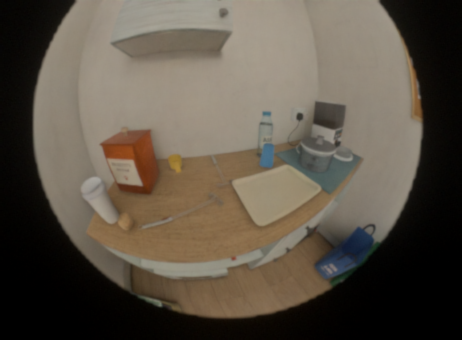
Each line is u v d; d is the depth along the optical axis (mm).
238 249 163
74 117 286
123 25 206
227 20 313
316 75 743
